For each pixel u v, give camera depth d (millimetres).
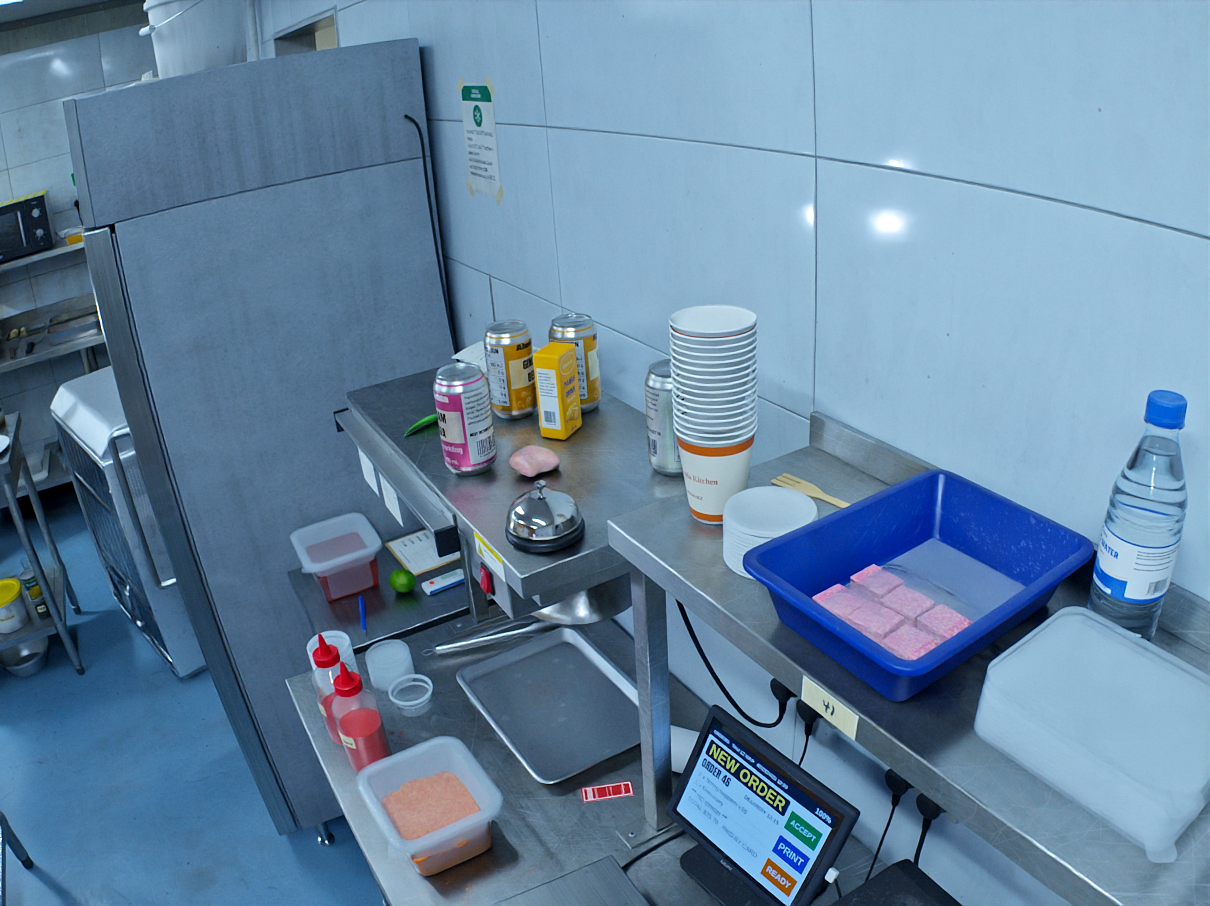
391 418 1278
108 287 1478
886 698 613
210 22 1481
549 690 1460
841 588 708
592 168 1264
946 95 707
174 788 2390
